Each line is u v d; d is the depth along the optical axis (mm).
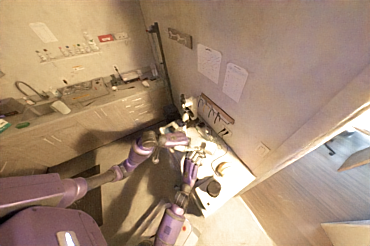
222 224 1399
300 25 379
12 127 1390
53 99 1750
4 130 1360
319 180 1676
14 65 1422
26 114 1565
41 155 1669
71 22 1431
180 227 682
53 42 1460
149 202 1575
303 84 435
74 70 1722
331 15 320
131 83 1982
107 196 1641
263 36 483
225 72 755
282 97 518
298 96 464
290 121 531
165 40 1382
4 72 1418
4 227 308
